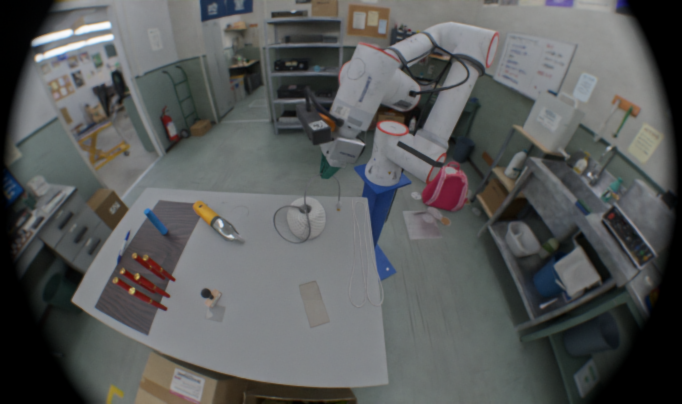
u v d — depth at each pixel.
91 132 1.570
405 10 1.929
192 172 1.969
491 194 1.566
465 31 0.431
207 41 2.251
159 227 0.437
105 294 0.281
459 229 1.556
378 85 0.292
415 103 0.397
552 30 0.904
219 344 0.286
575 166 0.880
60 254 0.527
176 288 0.354
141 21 1.324
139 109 1.731
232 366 0.259
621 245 0.412
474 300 1.077
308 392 0.466
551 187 0.785
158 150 2.161
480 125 2.129
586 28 0.608
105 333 0.624
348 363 0.288
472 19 1.889
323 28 2.113
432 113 0.550
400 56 0.435
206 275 0.395
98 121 3.590
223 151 2.312
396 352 0.874
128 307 0.283
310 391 0.483
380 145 0.662
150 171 1.945
